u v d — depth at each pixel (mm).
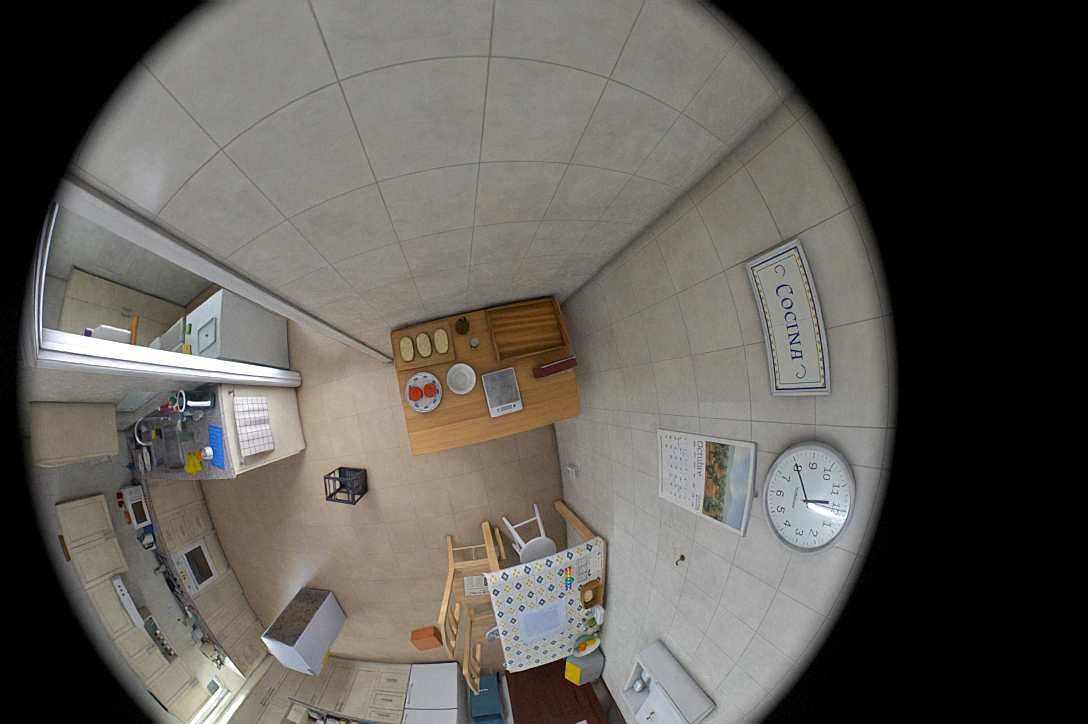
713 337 416
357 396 1908
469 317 1177
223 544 1814
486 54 127
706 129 134
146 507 929
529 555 1410
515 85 174
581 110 204
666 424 669
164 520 1079
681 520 564
